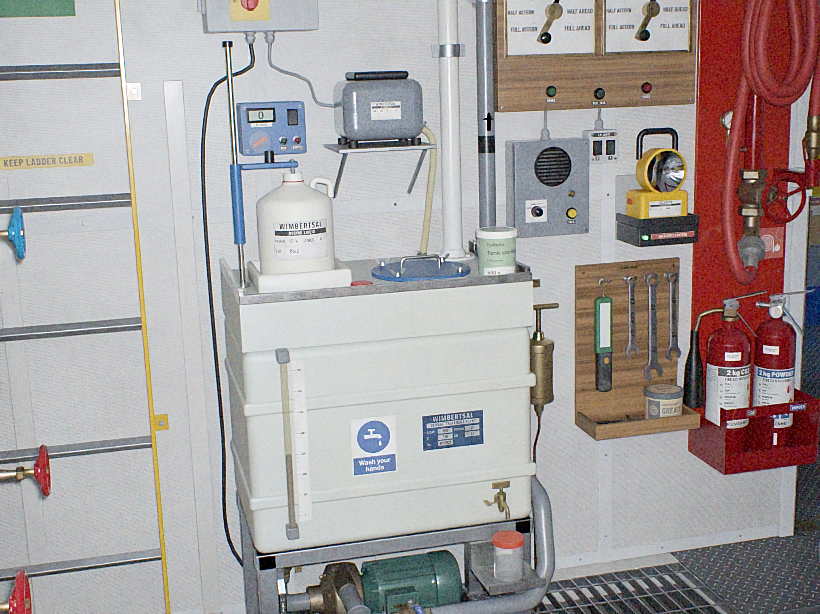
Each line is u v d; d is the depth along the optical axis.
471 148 2.840
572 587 3.076
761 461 3.014
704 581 3.050
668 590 3.059
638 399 3.087
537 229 2.845
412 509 2.505
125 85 2.404
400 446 2.467
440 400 2.469
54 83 2.557
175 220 2.633
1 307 2.572
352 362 2.400
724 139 3.003
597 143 2.867
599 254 2.990
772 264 3.117
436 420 2.475
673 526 3.220
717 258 3.069
